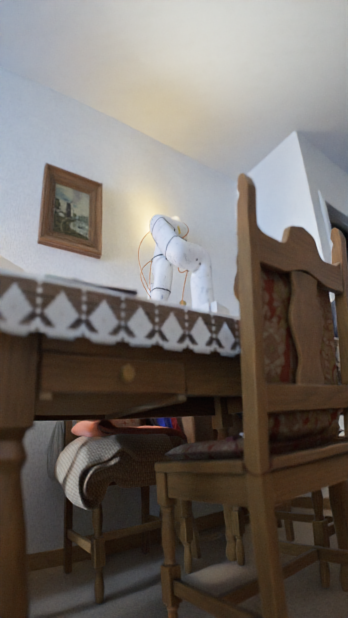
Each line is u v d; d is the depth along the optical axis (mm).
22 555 514
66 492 1152
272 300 804
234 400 1634
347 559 867
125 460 1239
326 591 1050
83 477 1129
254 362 685
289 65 2239
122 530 1453
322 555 933
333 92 2441
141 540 1714
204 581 1284
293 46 2111
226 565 1433
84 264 2079
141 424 1851
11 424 550
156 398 826
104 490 1209
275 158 2951
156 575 1387
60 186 2096
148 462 1315
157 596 1180
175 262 1102
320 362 888
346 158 3103
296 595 1062
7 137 1973
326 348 917
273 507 634
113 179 2396
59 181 2092
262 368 694
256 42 2085
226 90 2410
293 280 838
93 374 669
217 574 1342
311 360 832
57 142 2187
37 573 1439
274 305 806
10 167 1938
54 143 2170
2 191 1873
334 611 910
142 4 1835
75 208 2122
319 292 941
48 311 585
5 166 1920
